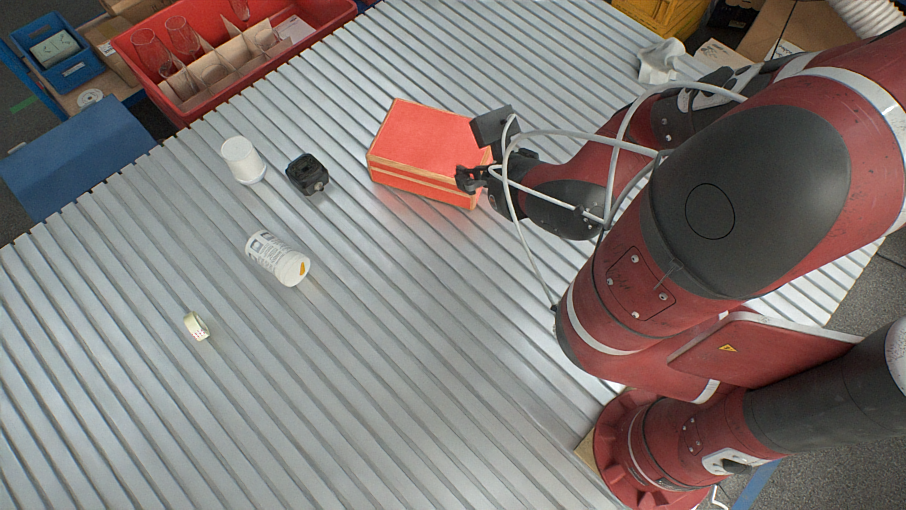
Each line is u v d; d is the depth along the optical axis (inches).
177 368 38.33
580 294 19.74
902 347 14.19
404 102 44.40
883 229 10.41
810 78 10.62
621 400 36.49
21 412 37.01
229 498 34.38
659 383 24.25
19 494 34.26
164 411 36.74
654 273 14.04
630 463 32.71
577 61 51.79
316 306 40.30
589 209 25.47
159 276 41.74
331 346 38.95
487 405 37.68
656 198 12.95
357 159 46.38
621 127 17.76
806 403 17.78
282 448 35.79
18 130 85.91
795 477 64.05
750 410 21.13
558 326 24.81
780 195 9.94
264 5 68.96
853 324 72.82
